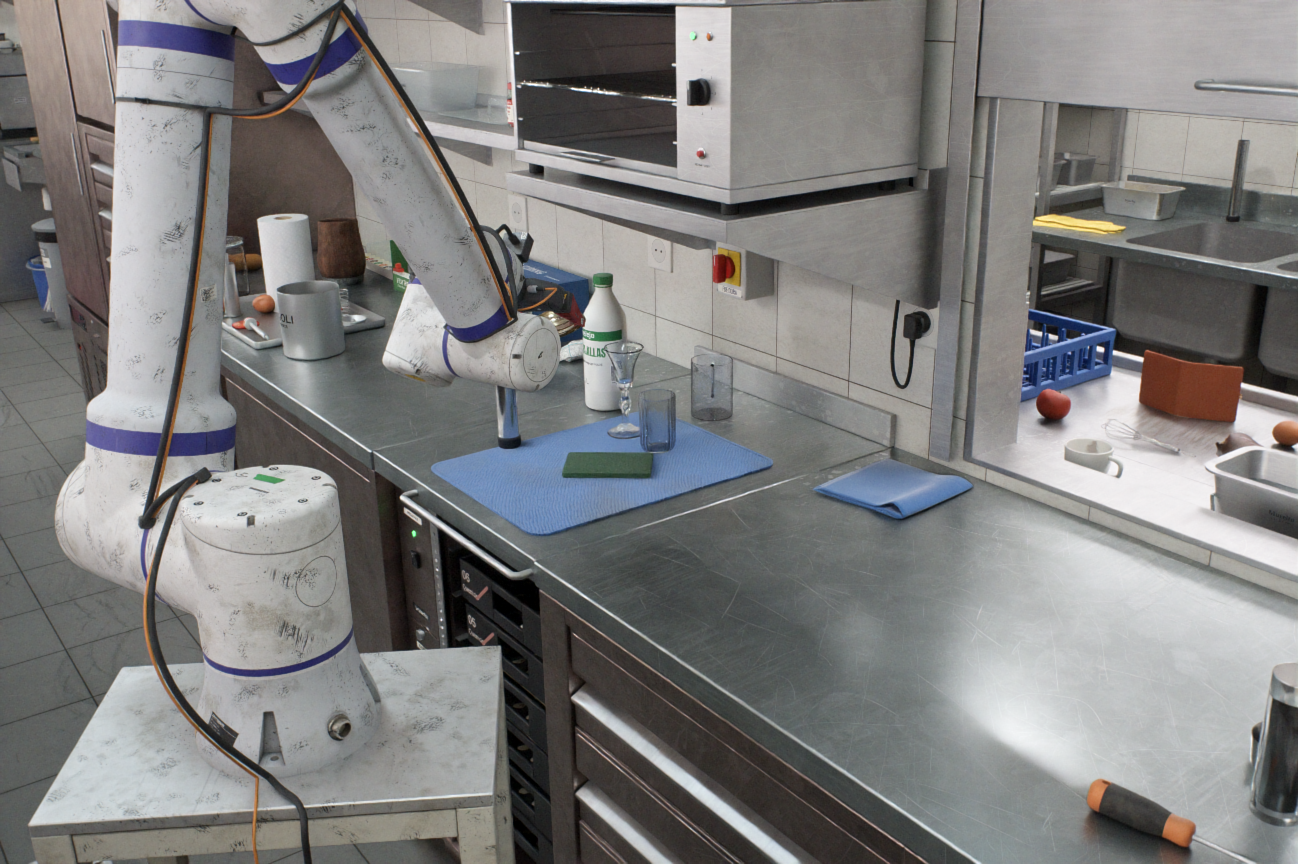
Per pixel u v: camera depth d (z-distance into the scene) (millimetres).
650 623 1633
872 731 1393
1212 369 2374
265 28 1243
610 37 2248
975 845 1210
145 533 1317
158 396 1347
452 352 1640
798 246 1843
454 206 1484
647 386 2568
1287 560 1701
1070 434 2347
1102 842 1210
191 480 1310
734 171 1747
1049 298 4599
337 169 3899
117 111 1317
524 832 2447
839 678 1498
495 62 3067
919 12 1873
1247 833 1219
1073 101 1753
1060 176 4633
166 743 1366
